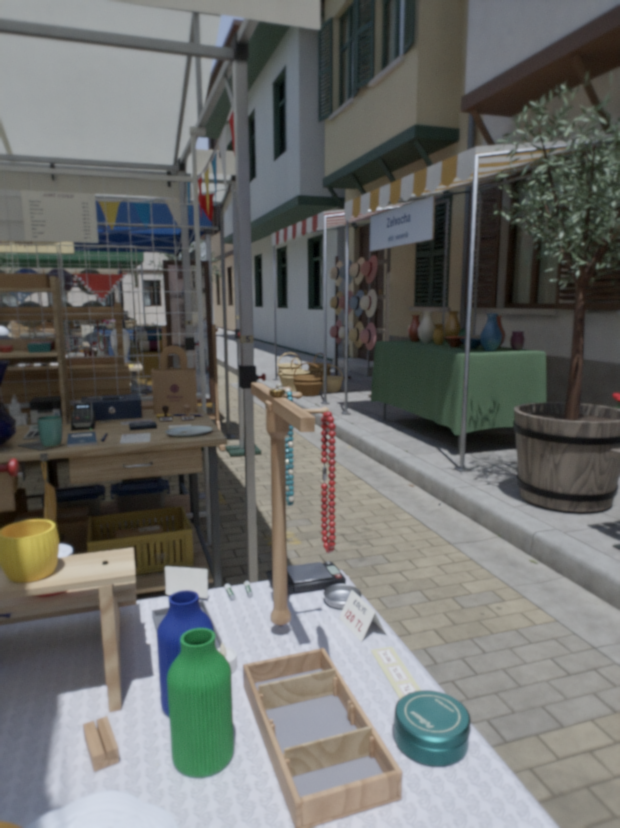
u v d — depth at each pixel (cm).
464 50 662.3
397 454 444.8
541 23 468.3
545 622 235.3
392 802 60.7
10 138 342.4
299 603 101.0
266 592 104.8
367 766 64.8
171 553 240.1
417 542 313.0
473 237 371.5
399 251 842.8
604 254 312.5
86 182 382.0
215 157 247.6
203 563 248.5
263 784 63.2
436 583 268.0
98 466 211.5
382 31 748.9
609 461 311.0
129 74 301.2
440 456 438.6
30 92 305.1
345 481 419.3
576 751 167.8
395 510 360.9
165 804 60.7
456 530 330.7
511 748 169.1
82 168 376.9
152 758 66.8
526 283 621.0
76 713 74.2
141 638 90.6
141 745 68.8
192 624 71.6
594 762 163.9
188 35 280.4
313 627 93.6
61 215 260.8
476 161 362.9
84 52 283.4
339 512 357.7
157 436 225.5
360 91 802.3
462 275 675.8
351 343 1038.0
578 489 314.3
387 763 62.6
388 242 488.3
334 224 801.8
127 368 285.9
